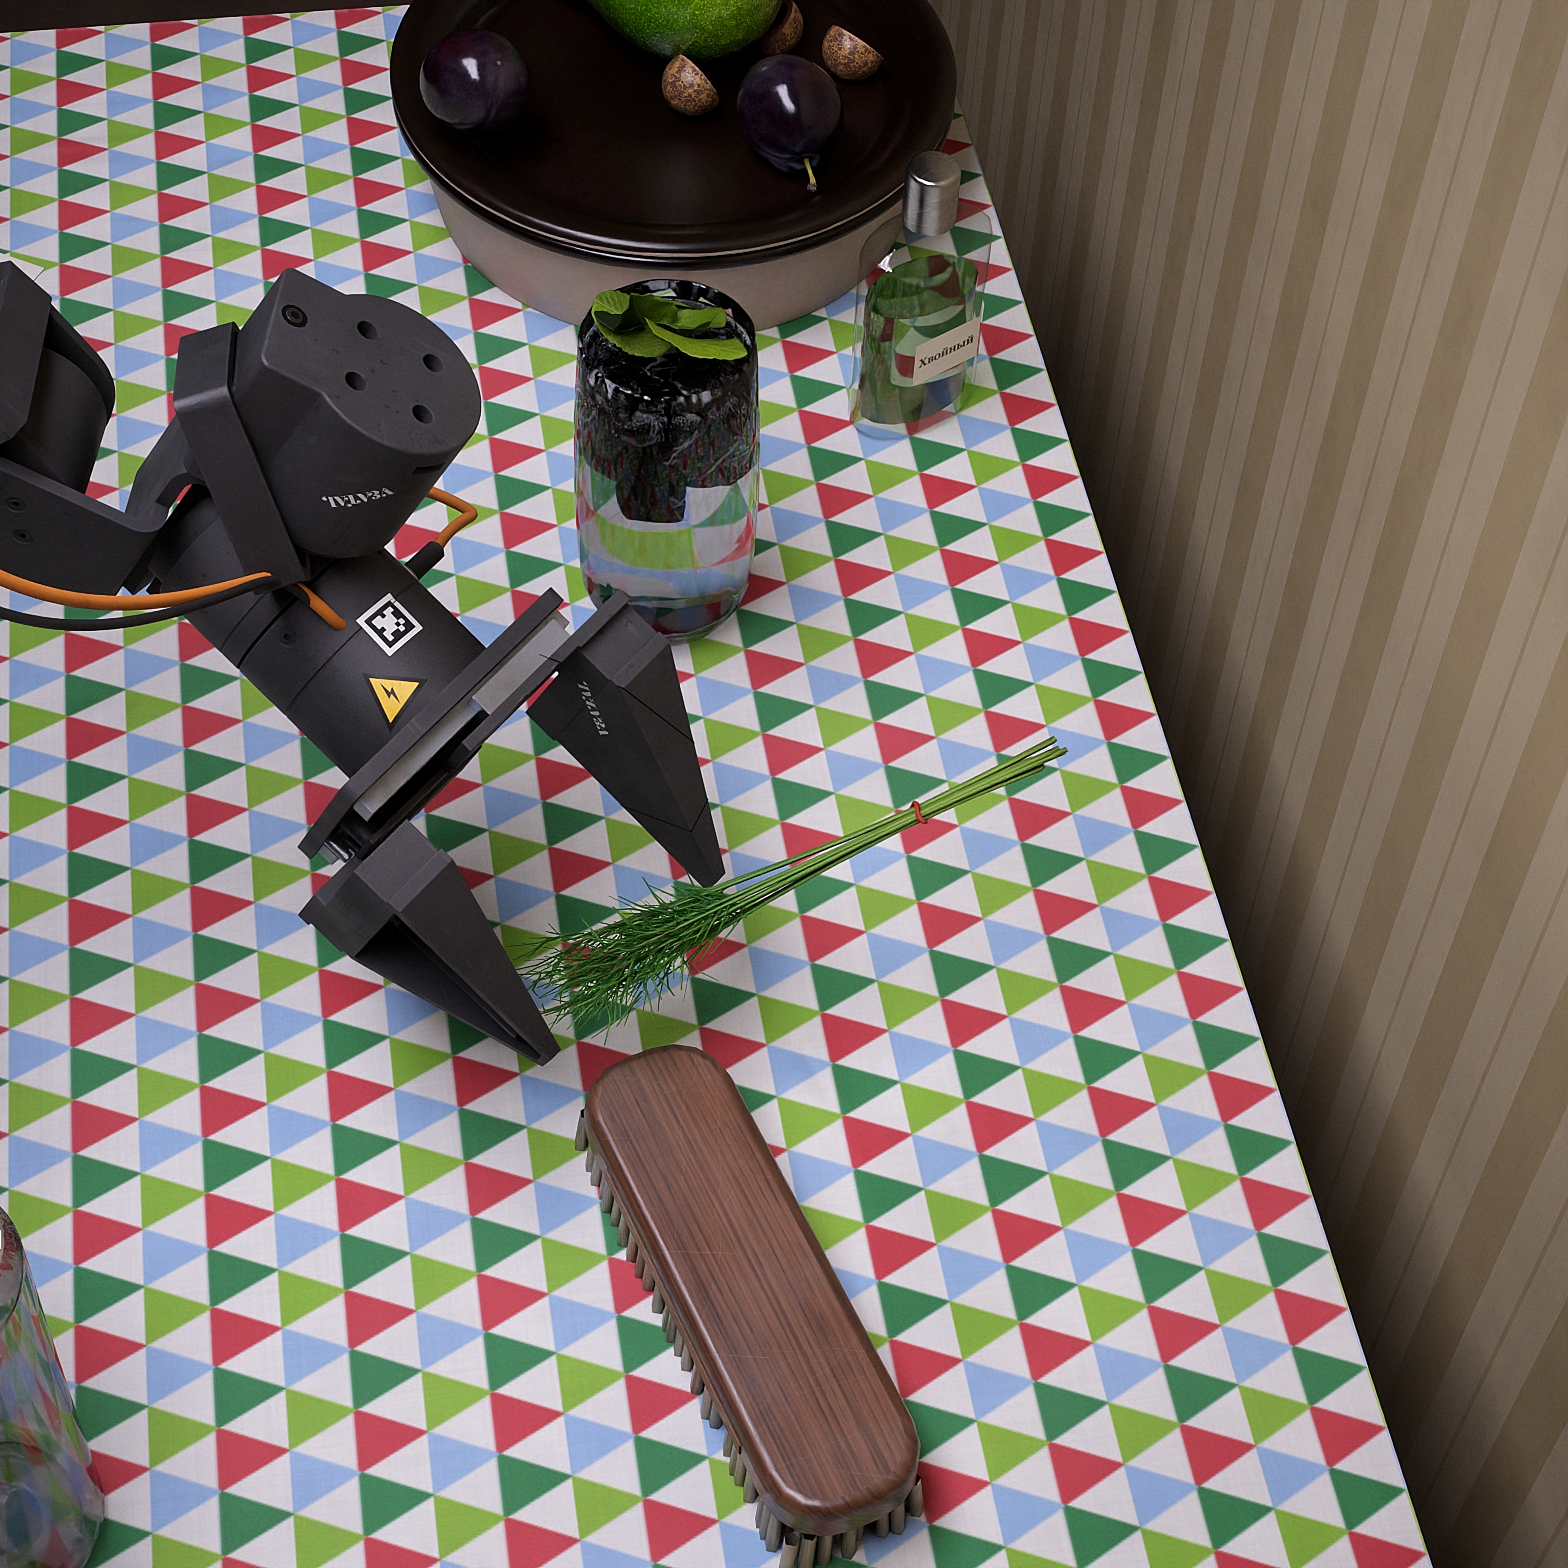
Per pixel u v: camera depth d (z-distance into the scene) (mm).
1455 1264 1164
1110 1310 965
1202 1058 1030
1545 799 1023
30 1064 1010
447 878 901
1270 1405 945
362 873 891
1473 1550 1177
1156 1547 913
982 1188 993
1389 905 1200
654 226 1203
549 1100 1009
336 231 1293
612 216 1224
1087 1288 970
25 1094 1003
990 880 1077
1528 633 1024
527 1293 961
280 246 1285
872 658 1144
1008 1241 980
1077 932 1063
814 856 1081
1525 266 994
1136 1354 955
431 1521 909
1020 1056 1028
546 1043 949
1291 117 1224
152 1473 916
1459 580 1085
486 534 1179
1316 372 1225
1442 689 1114
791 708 1126
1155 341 1470
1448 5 1039
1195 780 1478
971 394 1242
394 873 895
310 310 870
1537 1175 1066
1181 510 1454
